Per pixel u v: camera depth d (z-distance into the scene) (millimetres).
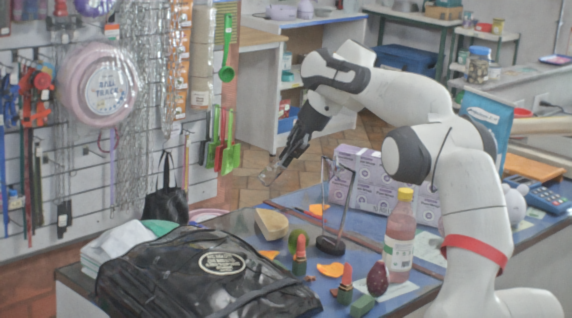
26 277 3217
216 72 3606
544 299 1393
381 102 1611
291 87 5499
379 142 5888
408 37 6393
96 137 3219
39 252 3180
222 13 3473
